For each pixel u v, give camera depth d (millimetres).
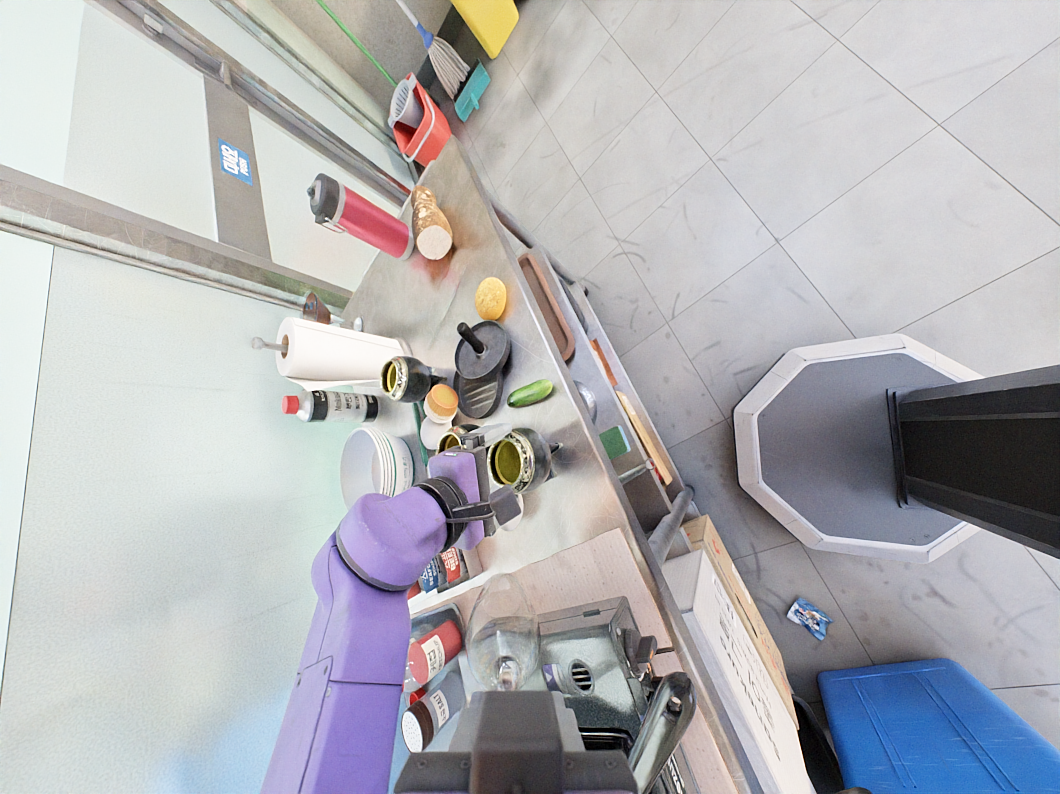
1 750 1849
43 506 2327
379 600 219
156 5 1024
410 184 2110
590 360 876
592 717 361
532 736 103
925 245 831
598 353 1113
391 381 639
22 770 1733
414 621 678
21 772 1725
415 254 762
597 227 1382
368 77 1976
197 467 2530
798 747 550
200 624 2375
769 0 1047
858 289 901
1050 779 507
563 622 425
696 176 1158
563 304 933
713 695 393
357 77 1955
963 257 794
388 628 207
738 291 1070
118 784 2067
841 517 731
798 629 950
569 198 1470
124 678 2258
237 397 2972
